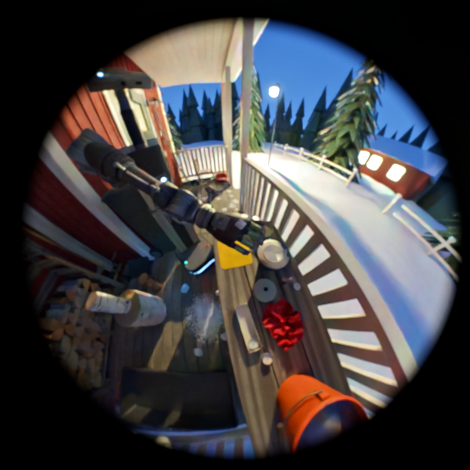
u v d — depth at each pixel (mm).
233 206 2017
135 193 596
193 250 1091
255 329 312
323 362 229
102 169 124
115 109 472
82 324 386
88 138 92
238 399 445
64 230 476
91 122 316
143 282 784
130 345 597
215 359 652
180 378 506
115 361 462
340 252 299
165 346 667
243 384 207
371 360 150
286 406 123
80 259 659
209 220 244
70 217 439
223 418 316
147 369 476
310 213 430
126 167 148
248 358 262
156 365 545
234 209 1955
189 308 924
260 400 172
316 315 344
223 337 753
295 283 427
